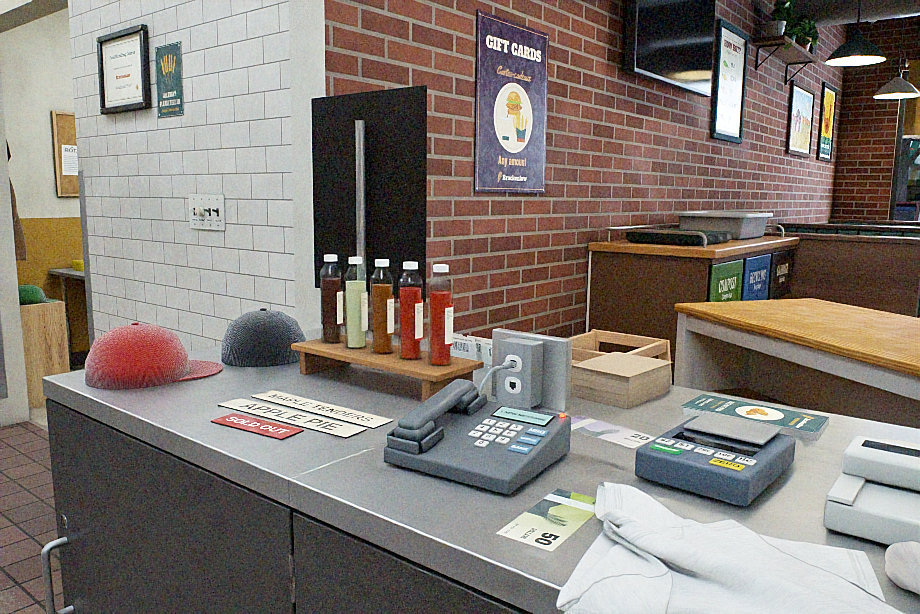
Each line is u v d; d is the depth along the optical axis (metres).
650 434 1.127
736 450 0.927
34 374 4.185
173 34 2.355
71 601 1.478
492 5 2.451
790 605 0.619
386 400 1.298
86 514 1.373
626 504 0.850
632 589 0.652
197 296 2.443
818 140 6.292
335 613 0.909
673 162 3.818
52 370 4.264
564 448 1.016
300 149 2.014
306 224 2.035
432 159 2.293
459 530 0.797
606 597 0.643
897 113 6.615
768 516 0.837
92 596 1.403
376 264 1.375
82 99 2.817
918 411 1.978
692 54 3.610
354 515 0.860
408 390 1.366
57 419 1.408
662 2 3.271
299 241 2.063
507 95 2.566
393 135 1.682
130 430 1.207
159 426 1.142
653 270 2.991
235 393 1.331
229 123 2.213
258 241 2.187
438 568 0.780
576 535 0.788
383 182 1.720
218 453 1.038
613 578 0.667
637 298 3.051
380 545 0.836
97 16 2.667
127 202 2.678
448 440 0.987
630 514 0.828
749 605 0.642
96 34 2.687
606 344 3.170
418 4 2.166
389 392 1.351
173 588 1.181
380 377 1.461
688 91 3.685
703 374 2.606
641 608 0.629
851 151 6.895
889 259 3.598
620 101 3.266
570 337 2.864
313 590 0.933
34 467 3.301
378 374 1.485
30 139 4.861
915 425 1.988
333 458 1.010
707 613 0.620
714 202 4.380
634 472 0.970
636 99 3.392
